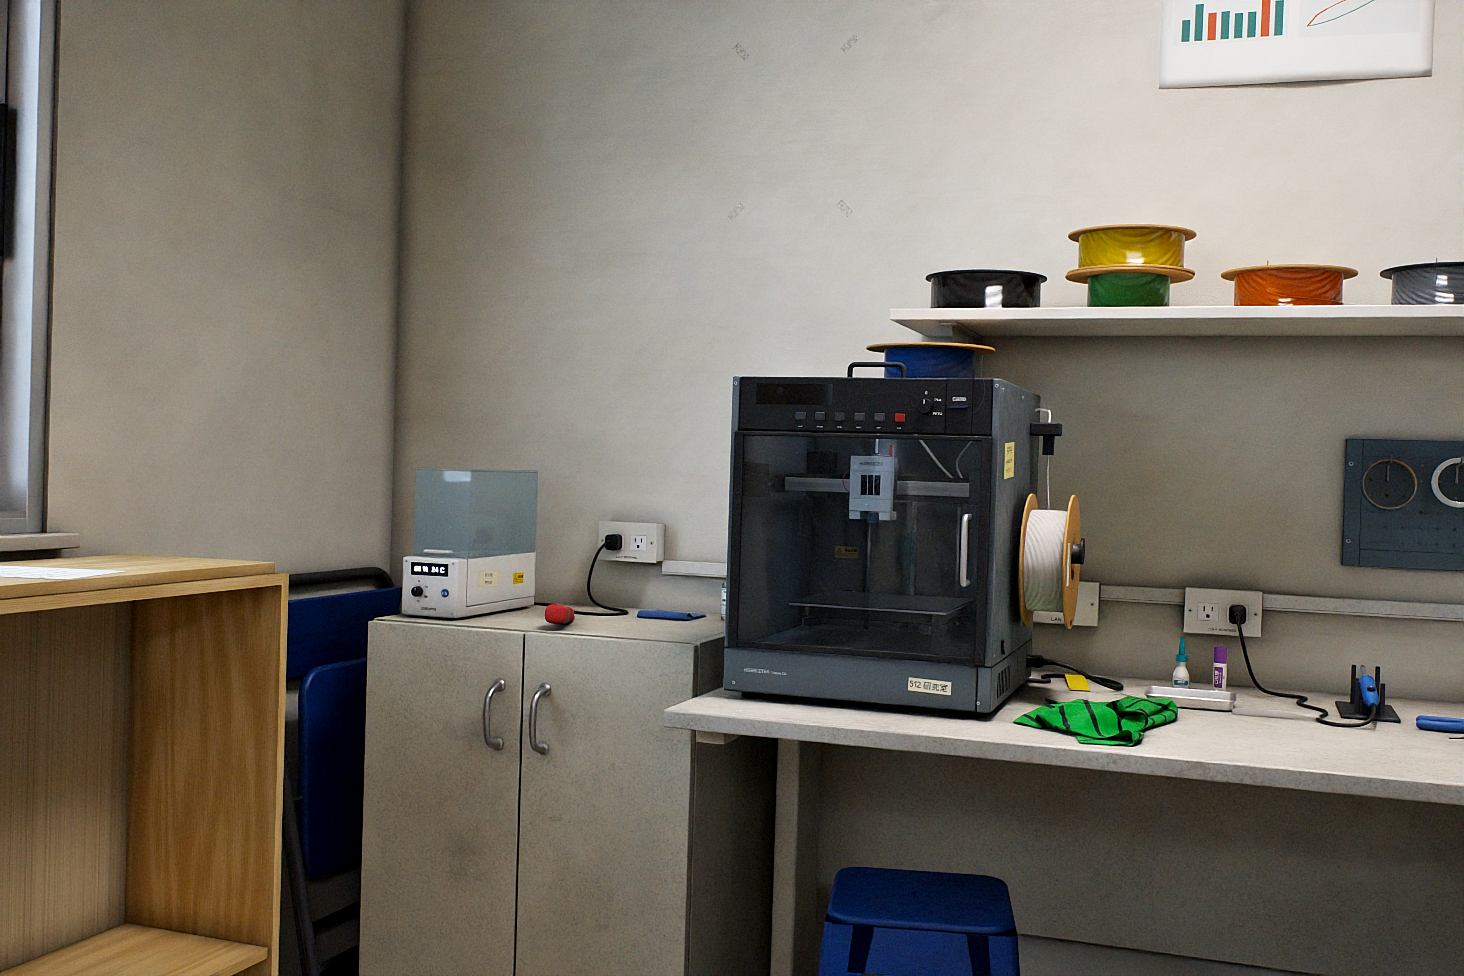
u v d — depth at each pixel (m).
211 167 2.393
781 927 2.386
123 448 2.227
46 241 2.080
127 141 2.212
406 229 2.923
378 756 2.422
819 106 2.625
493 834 2.347
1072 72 2.470
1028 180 2.496
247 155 2.478
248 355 2.498
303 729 2.528
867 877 2.173
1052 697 2.191
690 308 2.712
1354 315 2.061
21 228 2.067
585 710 2.290
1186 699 2.119
